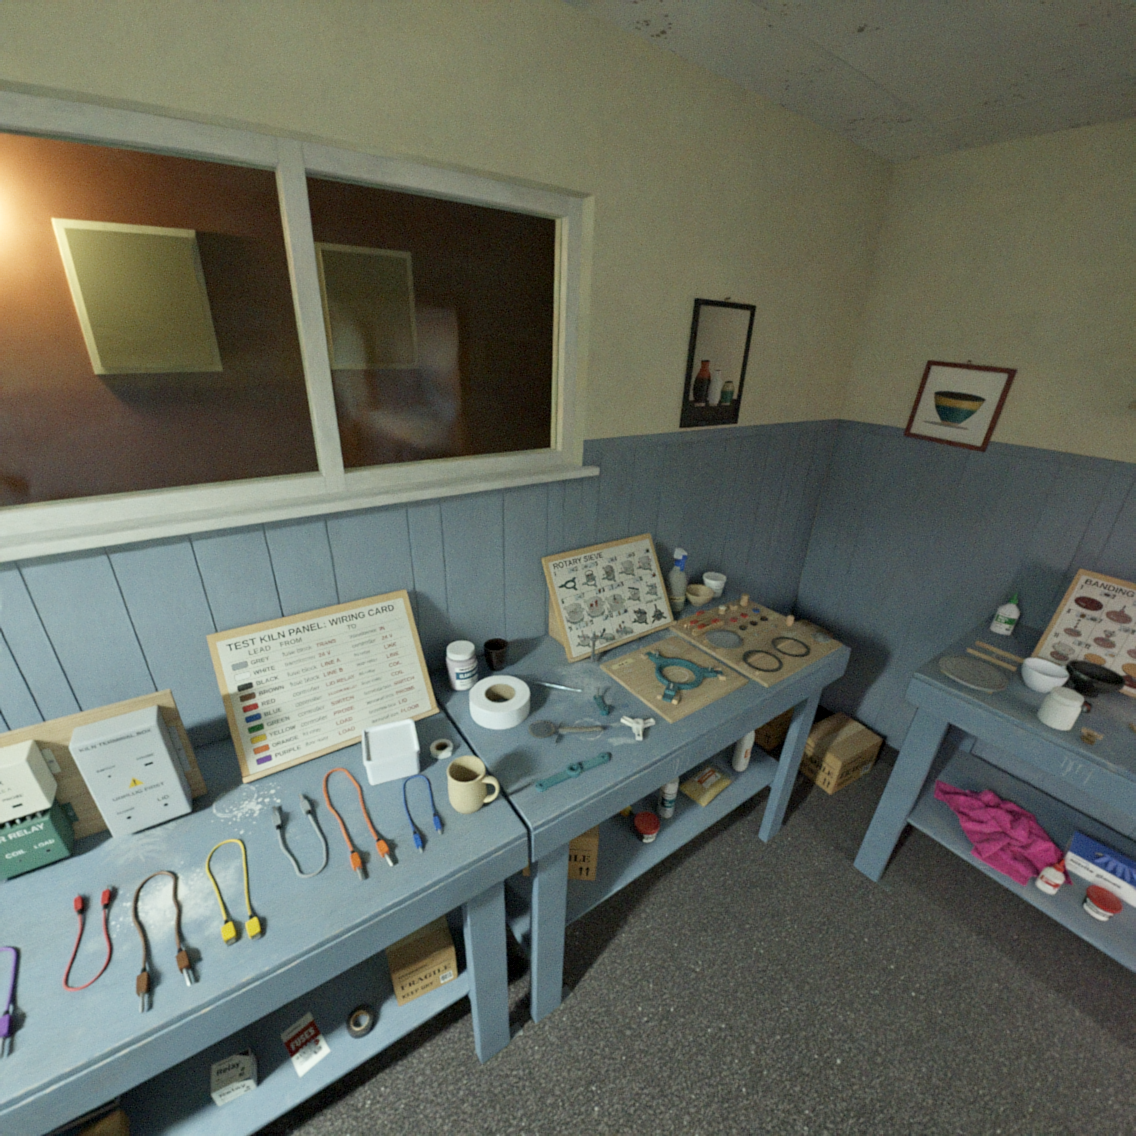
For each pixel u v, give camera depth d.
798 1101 1.279
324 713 1.186
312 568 1.195
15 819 0.842
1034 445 1.731
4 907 0.816
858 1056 1.368
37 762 0.837
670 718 1.316
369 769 1.075
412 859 0.944
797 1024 1.441
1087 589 1.581
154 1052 0.696
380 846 0.950
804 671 1.546
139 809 0.934
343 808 1.043
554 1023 1.435
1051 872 1.467
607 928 1.689
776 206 1.618
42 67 0.698
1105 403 1.559
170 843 0.949
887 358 2.059
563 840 1.096
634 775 1.170
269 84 0.851
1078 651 1.557
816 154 1.637
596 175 1.245
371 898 0.873
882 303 2.029
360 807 1.047
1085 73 1.178
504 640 1.519
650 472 1.718
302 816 1.020
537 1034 1.409
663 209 1.387
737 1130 1.226
